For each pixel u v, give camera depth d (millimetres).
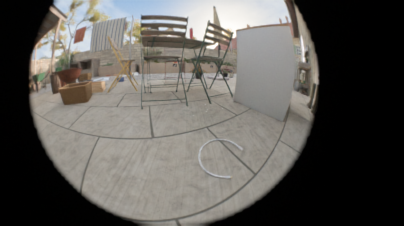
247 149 252
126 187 120
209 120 568
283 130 217
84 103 667
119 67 3413
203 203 73
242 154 237
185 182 172
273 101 416
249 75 663
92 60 2947
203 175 193
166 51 2113
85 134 296
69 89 531
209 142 367
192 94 1142
